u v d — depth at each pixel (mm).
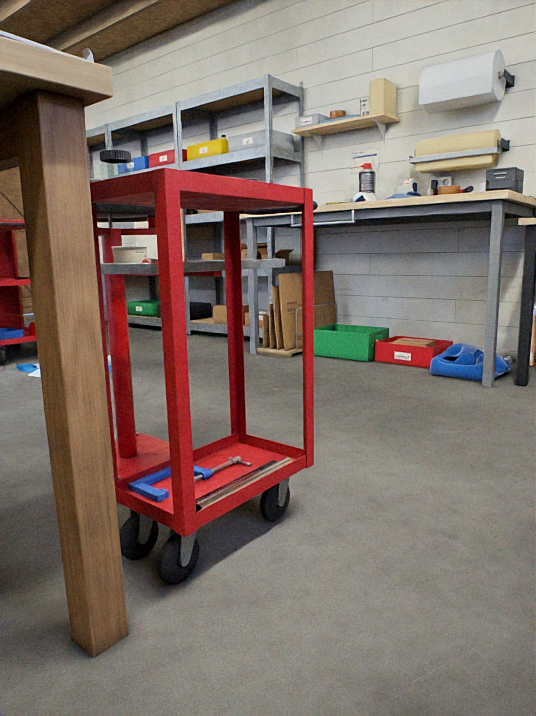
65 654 836
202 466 1256
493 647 832
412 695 745
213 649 845
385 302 3501
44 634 882
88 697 751
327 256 3730
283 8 3620
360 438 1805
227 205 1127
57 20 4099
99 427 792
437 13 2976
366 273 3555
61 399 750
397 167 3291
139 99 4723
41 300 740
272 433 1875
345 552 1117
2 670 802
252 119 3950
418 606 938
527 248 2334
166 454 1679
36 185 699
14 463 1638
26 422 2052
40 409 2227
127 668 806
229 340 1345
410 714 713
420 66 3091
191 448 937
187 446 928
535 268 2345
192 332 4380
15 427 1992
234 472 1218
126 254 1259
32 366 3084
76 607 836
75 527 789
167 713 723
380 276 3492
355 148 3452
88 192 736
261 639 865
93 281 758
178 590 999
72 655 834
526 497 1342
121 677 788
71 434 756
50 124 681
